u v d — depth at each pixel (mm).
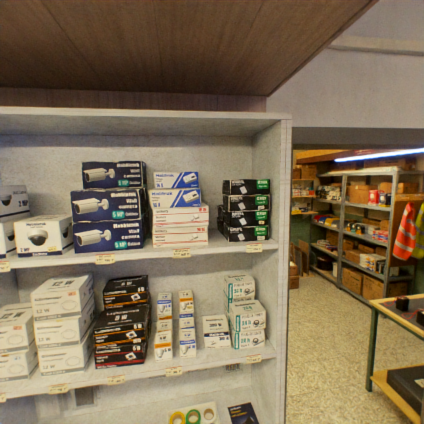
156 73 651
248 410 894
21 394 610
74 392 879
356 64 894
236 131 765
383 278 2905
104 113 548
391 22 894
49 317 628
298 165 4092
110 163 695
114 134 765
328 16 436
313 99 886
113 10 408
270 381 782
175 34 478
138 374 656
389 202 2868
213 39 499
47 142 749
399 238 2684
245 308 752
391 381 1812
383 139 944
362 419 1728
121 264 841
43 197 769
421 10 907
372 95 923
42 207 773
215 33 478
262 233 692
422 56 935
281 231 667
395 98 941
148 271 861
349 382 2040
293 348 2462
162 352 691
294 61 602
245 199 669
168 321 792
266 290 781
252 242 681
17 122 587
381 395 1913
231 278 842
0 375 627
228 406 913
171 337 723
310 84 876
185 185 739
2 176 741
